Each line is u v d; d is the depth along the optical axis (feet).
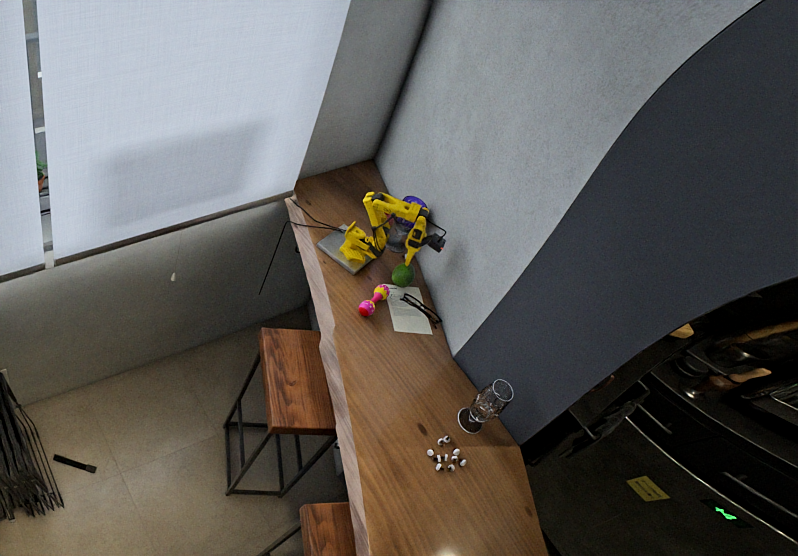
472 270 4.199
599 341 2.886
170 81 4.218
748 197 2.046
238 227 6.388
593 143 2.701
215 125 4.733
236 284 7.344
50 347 6.824
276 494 6.496
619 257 2.649
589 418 3.796
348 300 4.909
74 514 6.637
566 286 3.102
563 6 2.874
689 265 2.284
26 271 5.238
